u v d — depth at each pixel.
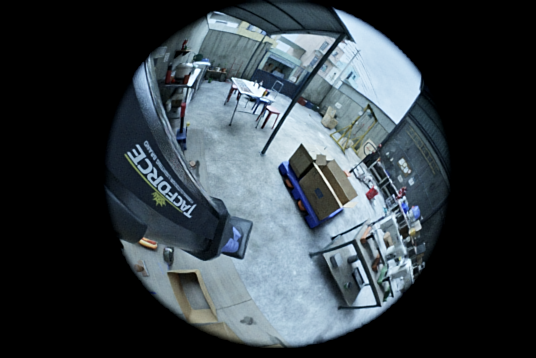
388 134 4.450
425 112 2.250
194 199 0.062
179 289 0.175
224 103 2.665
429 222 2.333
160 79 0.726
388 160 4.737
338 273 1.102
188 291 0.210
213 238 0.091
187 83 1.010
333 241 1.440
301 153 1.808
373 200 3.481
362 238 0.895
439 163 2.025
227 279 0.327
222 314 0.202
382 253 0.731
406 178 3.885
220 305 0.231
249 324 0.203
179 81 0.929
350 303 0.784
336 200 1.272
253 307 0.276
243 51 3.370
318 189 1.612
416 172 3.359
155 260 0.209
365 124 5.567
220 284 0.299
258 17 1.048
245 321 0.211
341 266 1.190
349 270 1.182
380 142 5.011
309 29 0.960
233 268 0.371
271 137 1.907
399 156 4.173
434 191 2.326
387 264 0.844
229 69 3.902
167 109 1.186
